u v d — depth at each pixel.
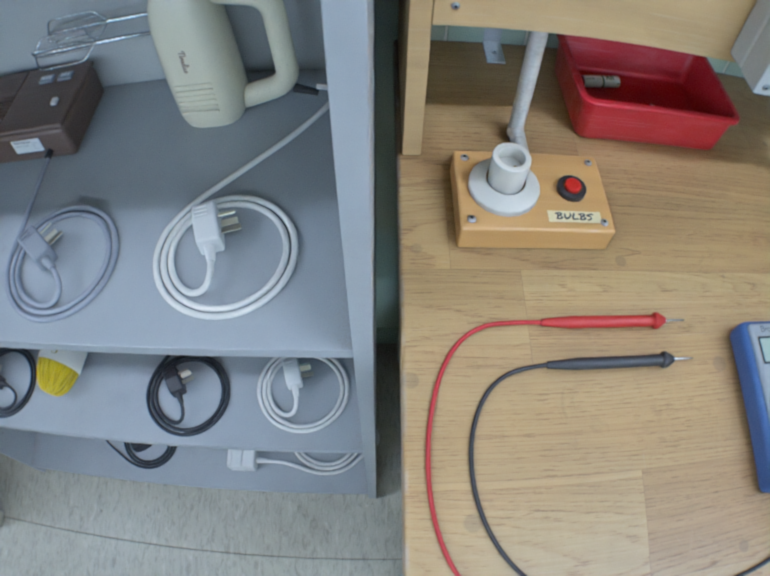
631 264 0.481
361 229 0.313
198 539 1.179
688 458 0.393
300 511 1.219
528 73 0.469
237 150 0.597
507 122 0.564
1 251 0.537
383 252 1.055
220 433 0.837
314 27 0.610
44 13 0.546
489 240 0.476
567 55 0.535
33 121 0.551
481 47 0.628
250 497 1.232
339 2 0.185
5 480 1.214
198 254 0.532
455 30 0.620
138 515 1.198
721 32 0.377
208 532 1.188
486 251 0.486
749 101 0.608
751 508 0.369
